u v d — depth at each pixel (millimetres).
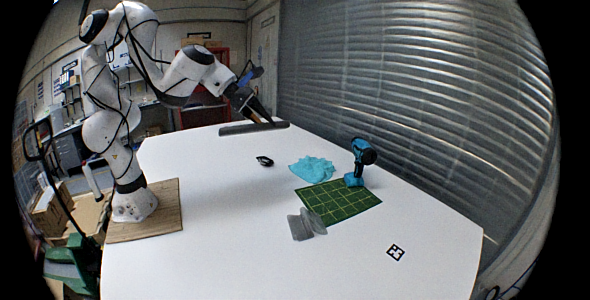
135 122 414
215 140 1124
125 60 1891
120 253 279
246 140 1140
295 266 372
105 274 185
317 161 865
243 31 3024
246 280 326
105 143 281
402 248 387
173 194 571
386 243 417
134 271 252
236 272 343
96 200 997
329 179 751
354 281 319
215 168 795
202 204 560
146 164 769
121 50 1745
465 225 388
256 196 630
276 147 1052
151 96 2483
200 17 2402
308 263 381
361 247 417
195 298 252
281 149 1028
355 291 292
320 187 692
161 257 329
